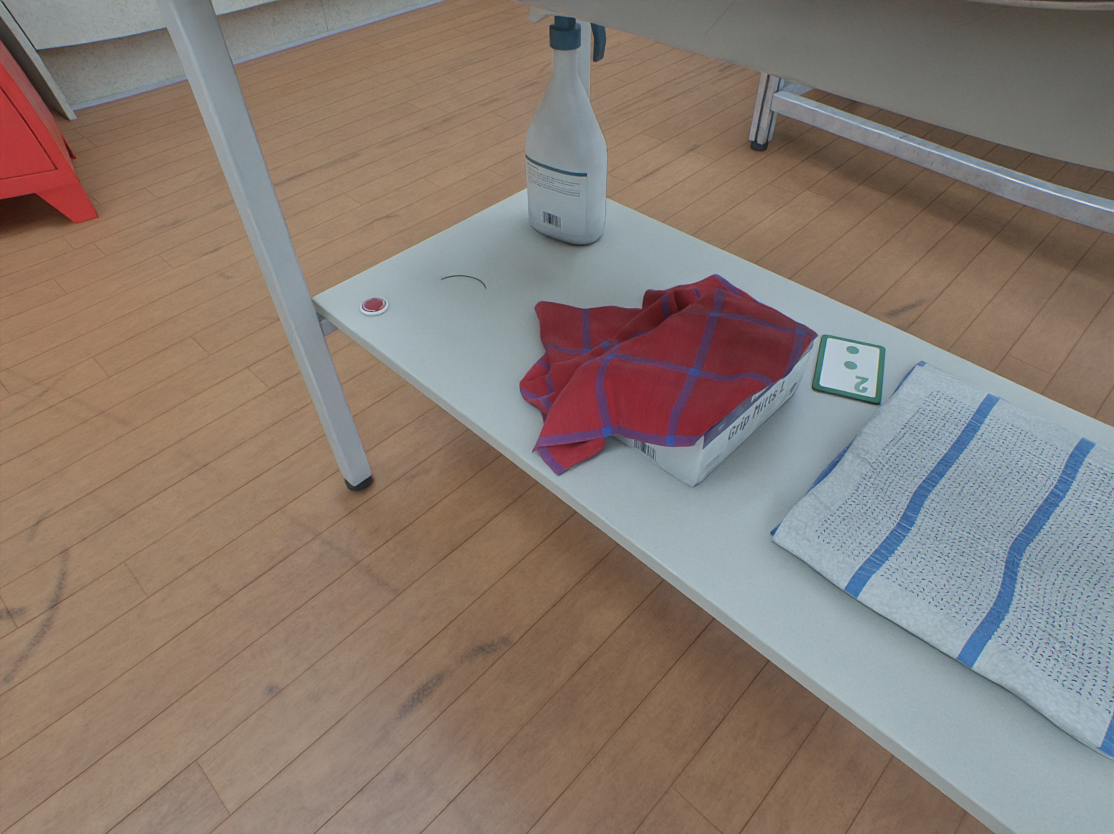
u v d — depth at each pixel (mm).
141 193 1563
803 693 763
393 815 685
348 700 765
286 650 806
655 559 536
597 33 674
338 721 749
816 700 758
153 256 1382
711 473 593
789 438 619
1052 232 1394
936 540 533
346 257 1367
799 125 1747
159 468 999
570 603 841
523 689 770
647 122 1771
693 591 520
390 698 766
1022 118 184
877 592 499
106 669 792
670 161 1624
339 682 779
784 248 1366
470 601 845
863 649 483
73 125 1817
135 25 1836
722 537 548
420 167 1622
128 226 1464
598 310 746
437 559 887
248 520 934
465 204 1503
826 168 1589
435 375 684
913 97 200
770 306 752
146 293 1296
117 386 1121
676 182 1555
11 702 770
